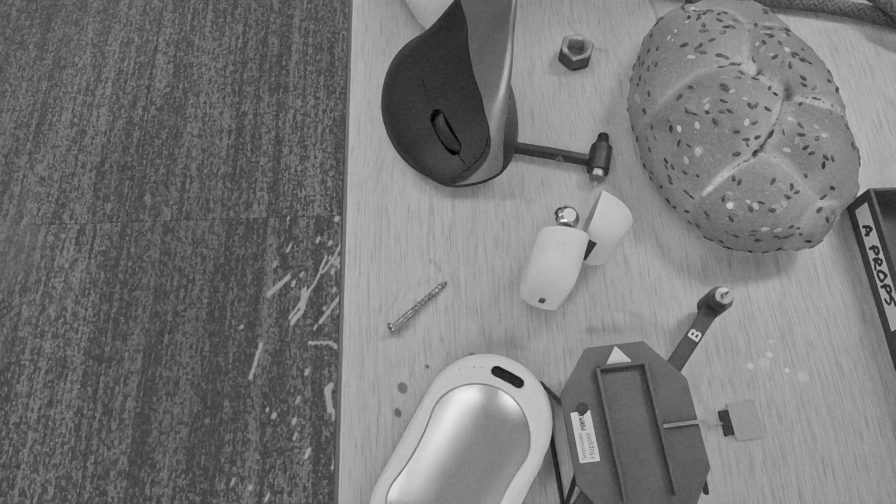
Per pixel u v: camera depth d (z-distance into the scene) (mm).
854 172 330
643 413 298
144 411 973
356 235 361
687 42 347
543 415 302
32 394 983
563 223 316
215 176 1126
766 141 327
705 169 328
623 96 395
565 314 342
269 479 935
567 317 342
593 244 320
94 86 1200
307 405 975
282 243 1077
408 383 329
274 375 992
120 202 1107
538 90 397
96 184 1121
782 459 314
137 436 959
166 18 1261
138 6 1273
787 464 313
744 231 326
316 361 1000
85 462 945
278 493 927
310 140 1153
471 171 355
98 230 1088
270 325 1023
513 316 342
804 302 344
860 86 397
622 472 289
